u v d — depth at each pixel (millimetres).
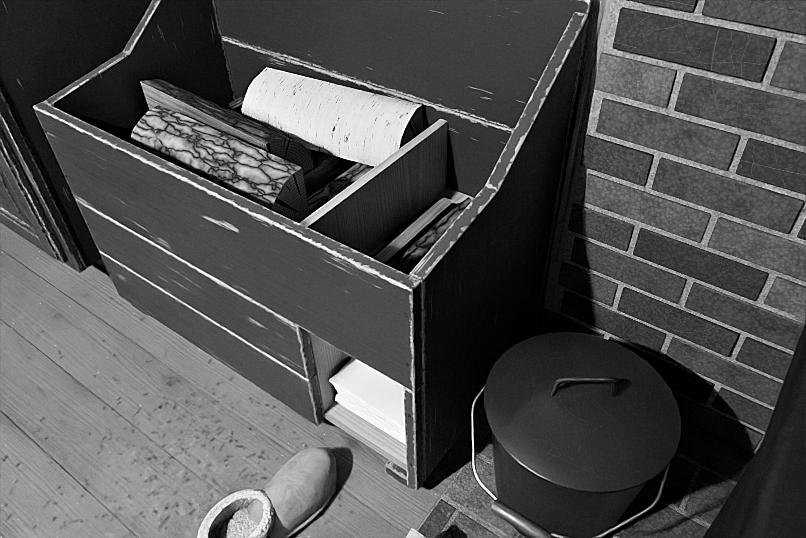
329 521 1104
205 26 1378
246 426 1252
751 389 1094
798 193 869
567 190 1130
